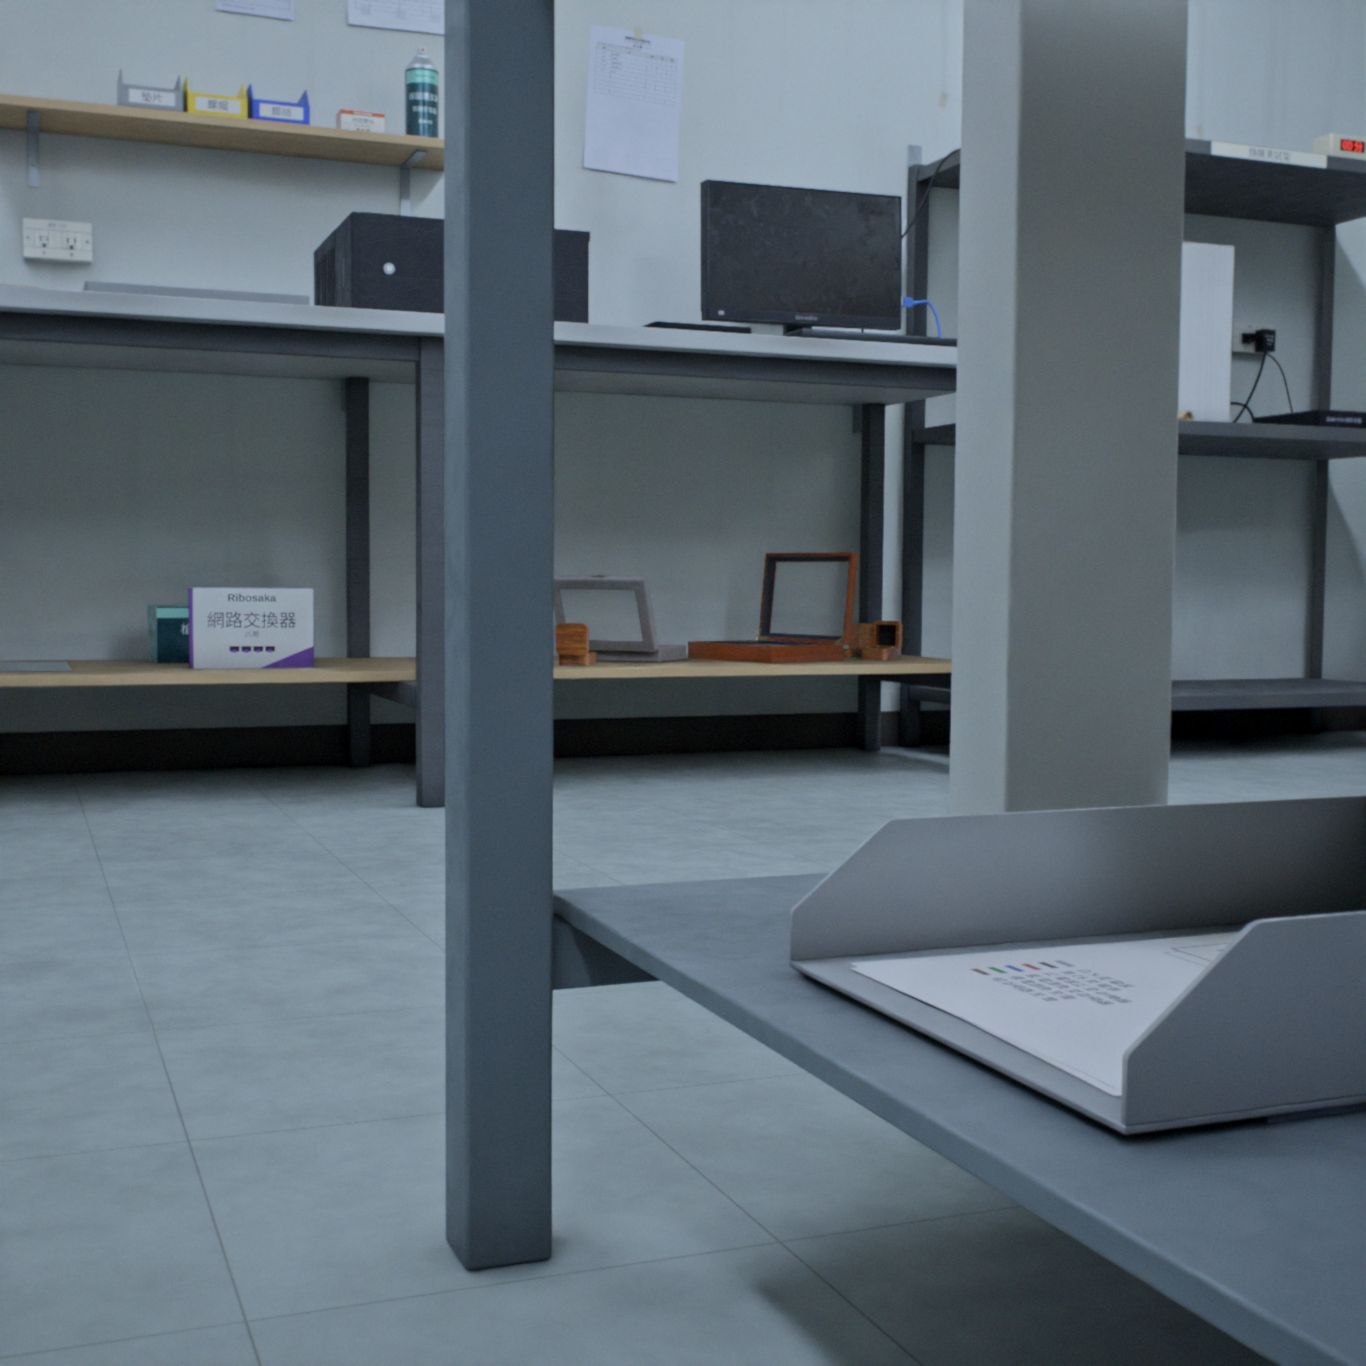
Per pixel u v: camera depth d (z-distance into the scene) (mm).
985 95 1210
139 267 3278
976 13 1219
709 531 3744
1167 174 1217
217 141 3255
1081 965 773
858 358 3022
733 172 3713
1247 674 4303
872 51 3816
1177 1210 495
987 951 806
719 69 3686
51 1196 1050
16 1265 945
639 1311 892
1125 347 1213
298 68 3363
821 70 3774
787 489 3806
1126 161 1204
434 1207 1037
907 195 3870
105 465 3277
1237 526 4263
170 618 3137
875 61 3821
